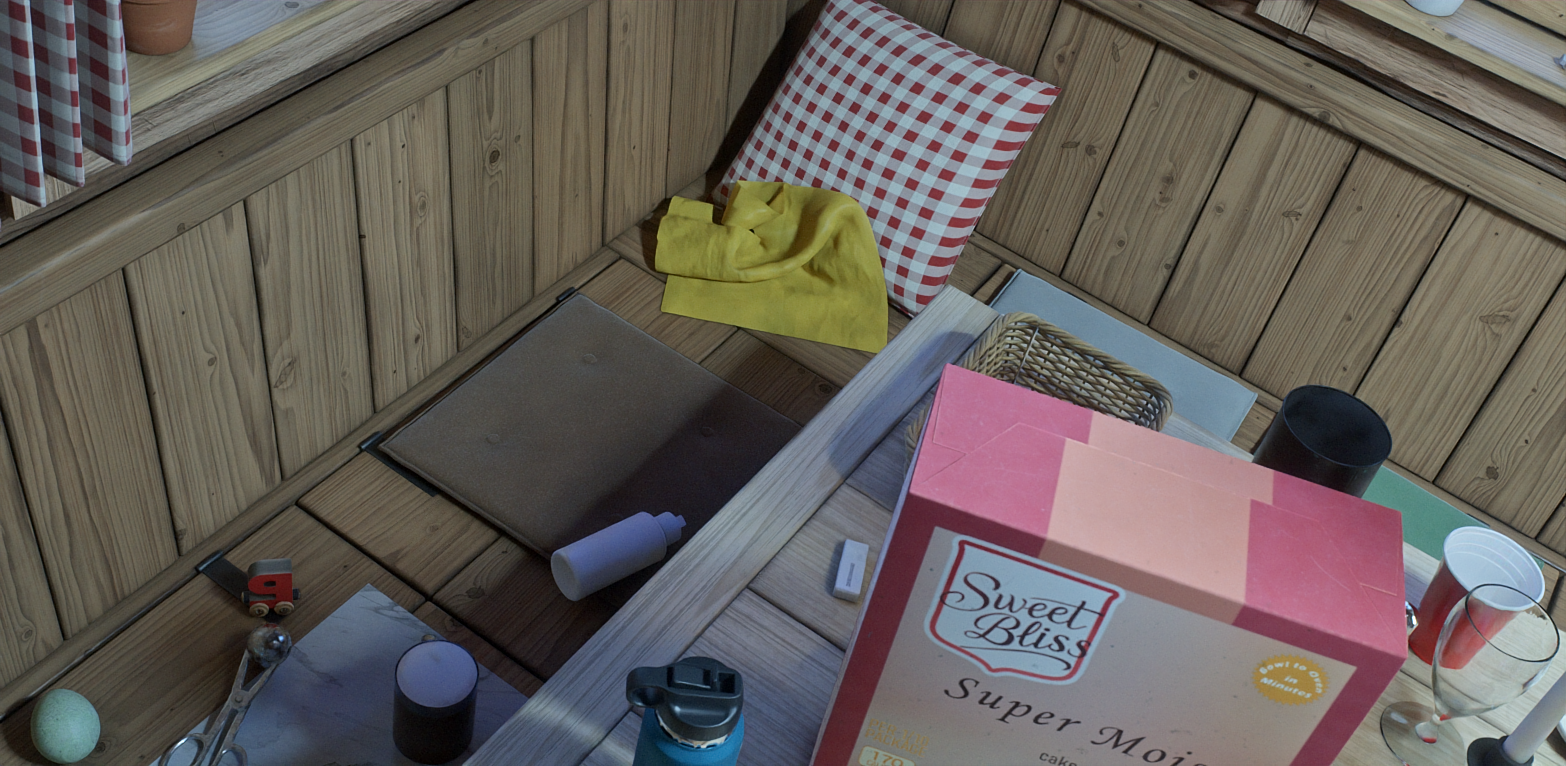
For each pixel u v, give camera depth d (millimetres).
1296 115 2081
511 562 1801
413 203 1814
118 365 1527
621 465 1900
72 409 1499
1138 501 1022
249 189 1553
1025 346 1763
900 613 1061
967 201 2204
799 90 2274
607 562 1727
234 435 1712
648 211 2280
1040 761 1117
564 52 1946
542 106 1953
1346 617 984
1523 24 1967
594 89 2035
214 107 1512
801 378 2106
